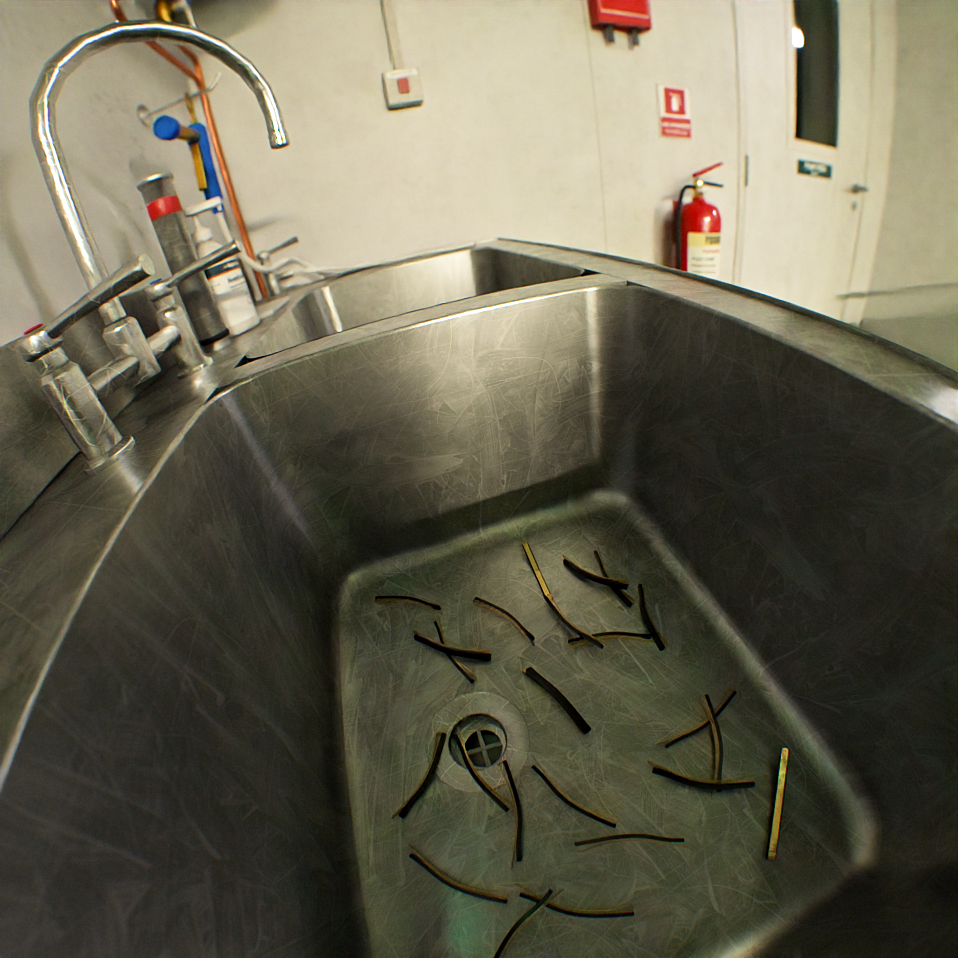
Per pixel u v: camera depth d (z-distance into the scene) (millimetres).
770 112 897
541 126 817
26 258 202
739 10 675
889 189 1154
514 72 719
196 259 380
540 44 687
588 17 659
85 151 263
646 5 627
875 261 1385
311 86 619
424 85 691
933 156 890
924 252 1125
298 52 562
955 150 792
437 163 811
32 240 206
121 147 332
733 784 208
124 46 290
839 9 669
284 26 516
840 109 914
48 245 228
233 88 560
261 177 700
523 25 649
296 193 750
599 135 861
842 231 1245
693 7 666
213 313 419
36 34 139
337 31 560
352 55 604
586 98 794
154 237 429
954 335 1120
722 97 848
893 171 1093
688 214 939
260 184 709
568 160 886
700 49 748
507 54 688
